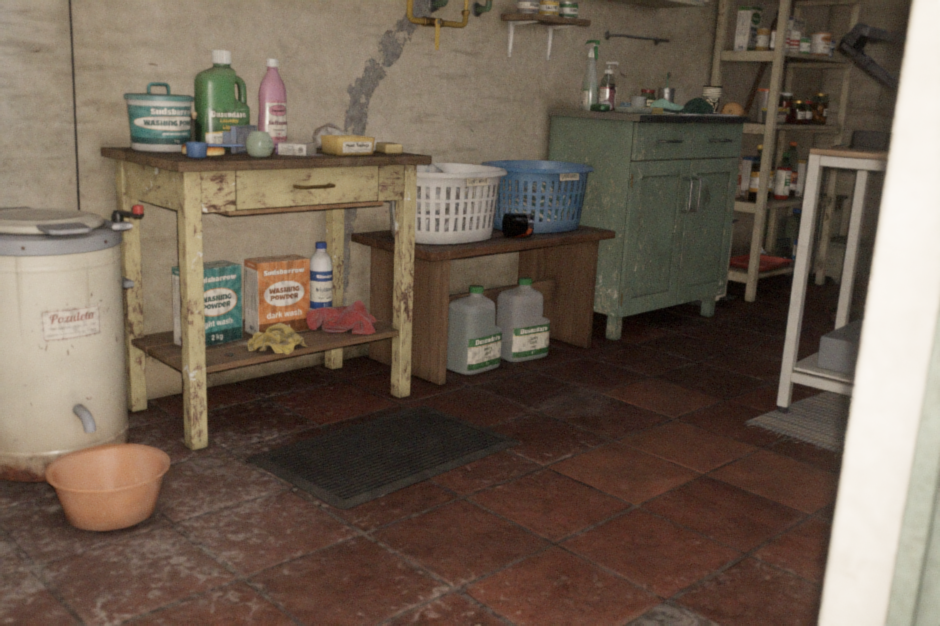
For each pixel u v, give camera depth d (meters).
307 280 2.739
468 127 3.436
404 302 2.805
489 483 2.288
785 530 2.116
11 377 2.026
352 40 3.006
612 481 2.333
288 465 2.329
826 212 4.865
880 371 0.830
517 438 2.591
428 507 2.147
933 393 0.758
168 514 2.054
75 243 2.008
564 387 3.053
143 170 2.414
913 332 0.804
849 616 0.883
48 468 1.999
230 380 2.949
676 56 4.237
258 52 2.783
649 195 3.574
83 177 2.500
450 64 3.314
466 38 3.341
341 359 3.141
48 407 2.056
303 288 2.736
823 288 4.858
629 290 3.597
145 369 2.654
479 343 3.121
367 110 3.103
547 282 3.552
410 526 2.048
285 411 2.717
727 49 4.513
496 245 3.034
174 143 2.422
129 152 2.377
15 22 2.307
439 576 1.847
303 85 2.914
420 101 3.253
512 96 3.562
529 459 2.453
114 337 2.155
